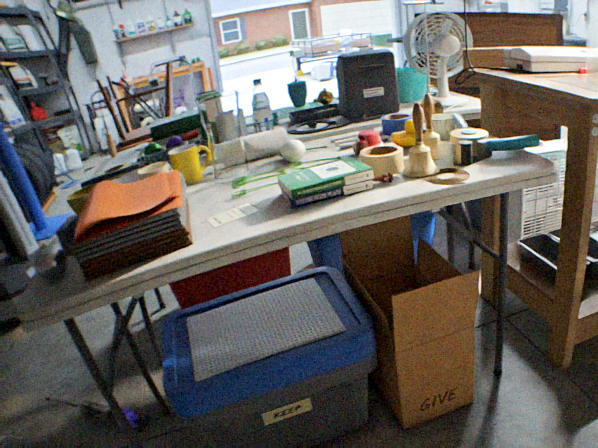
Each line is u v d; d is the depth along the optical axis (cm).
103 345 185.6
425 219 203.8
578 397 148.8
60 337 193.0
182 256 81.1
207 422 112.0
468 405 149.6
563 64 136.0
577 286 140.4
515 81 124.3
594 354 164.8
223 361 114.0
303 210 92.8
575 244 133.3
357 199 95.3
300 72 905.8
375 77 147.9
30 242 212.7
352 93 147.6
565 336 151.7
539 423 141.5
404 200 95.2
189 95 586.0
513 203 203.0
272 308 131.6
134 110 558.7
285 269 193.8
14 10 419.5
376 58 144.7
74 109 517.5
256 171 117.9
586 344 169.5
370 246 150.8
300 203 94.0
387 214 95.7
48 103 498.9
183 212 85.8
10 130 343.7
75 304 74.4
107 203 80.3
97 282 76.5
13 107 370.5
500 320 146.3
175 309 204.9
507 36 235.0
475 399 151.5
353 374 125.0
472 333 134.3
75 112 495.4
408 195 95.4
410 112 161.3
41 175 349.7
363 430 143.6
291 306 131.8
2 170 317.2
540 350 168.9
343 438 141.4
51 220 336.1
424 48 156.8
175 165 111.7
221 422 113.9
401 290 163.5
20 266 205.8
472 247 209.6
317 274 146.0
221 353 116.6
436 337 129.0
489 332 178.6
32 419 148.8
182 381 109.7
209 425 112.7
